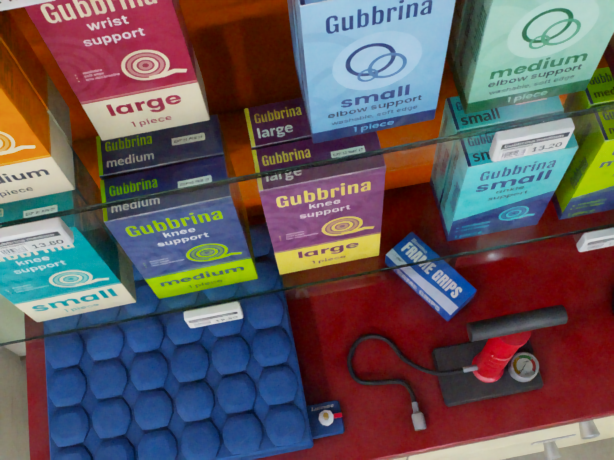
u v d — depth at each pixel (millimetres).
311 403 1154
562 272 1209
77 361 1147
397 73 569
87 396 1129
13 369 1723
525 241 892
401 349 1177
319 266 894
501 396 1139
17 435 1673
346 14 498
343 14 497
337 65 546
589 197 853
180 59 575
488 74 592
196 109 637
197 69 624
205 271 845
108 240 815
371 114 614
